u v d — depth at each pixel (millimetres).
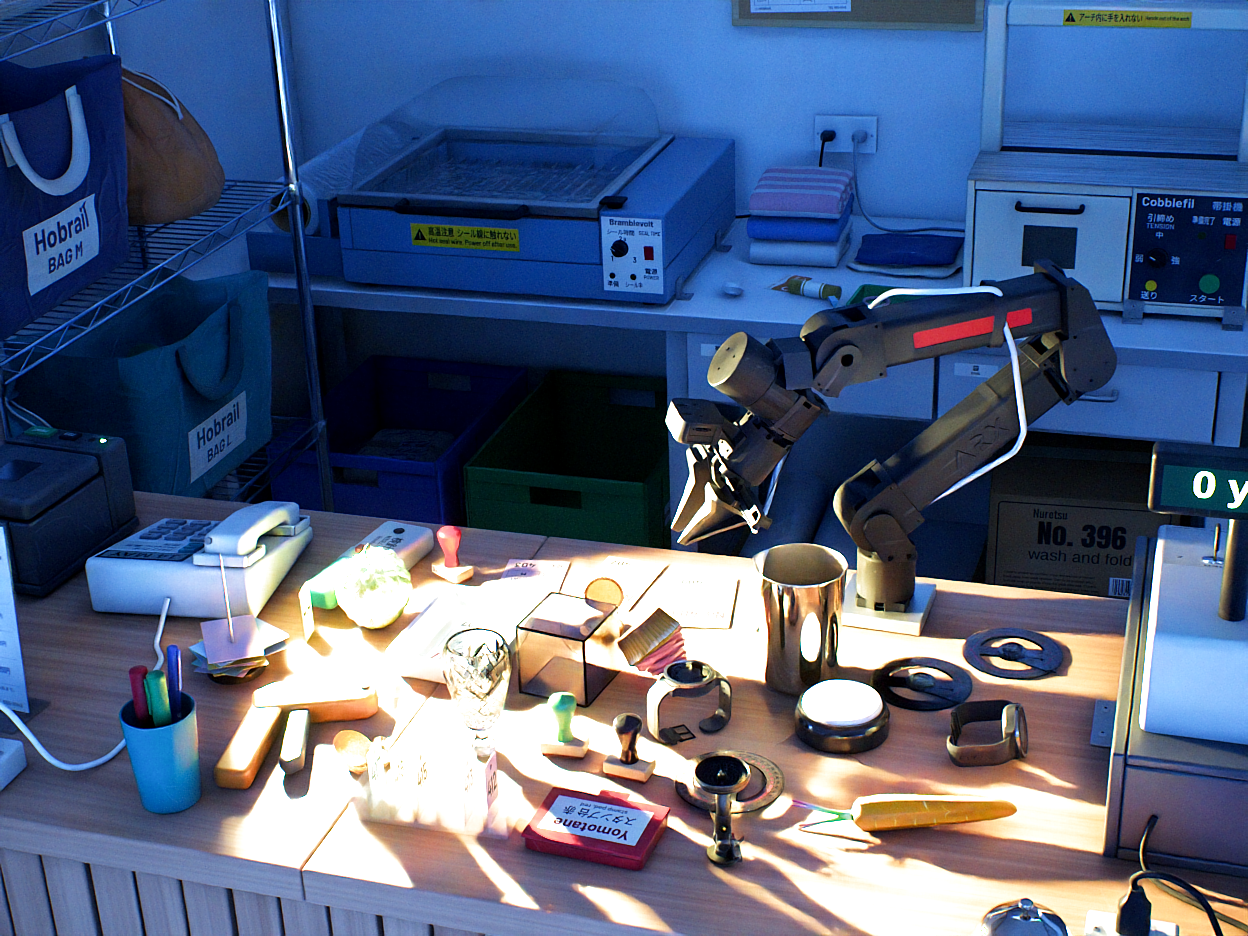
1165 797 1521
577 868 1578
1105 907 1504
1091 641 1887
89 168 2632
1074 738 1728
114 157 2694
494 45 3667
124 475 2169
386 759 1725
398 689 1856
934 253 3267
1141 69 3310
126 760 1758
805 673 1794
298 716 1778
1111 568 3203
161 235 3388
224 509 2253
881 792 1662
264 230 3636
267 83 3719
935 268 3228
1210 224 2900
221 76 3542
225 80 3558
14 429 2661
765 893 1537
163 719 1644
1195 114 3314
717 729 1762
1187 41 3267
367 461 3497
